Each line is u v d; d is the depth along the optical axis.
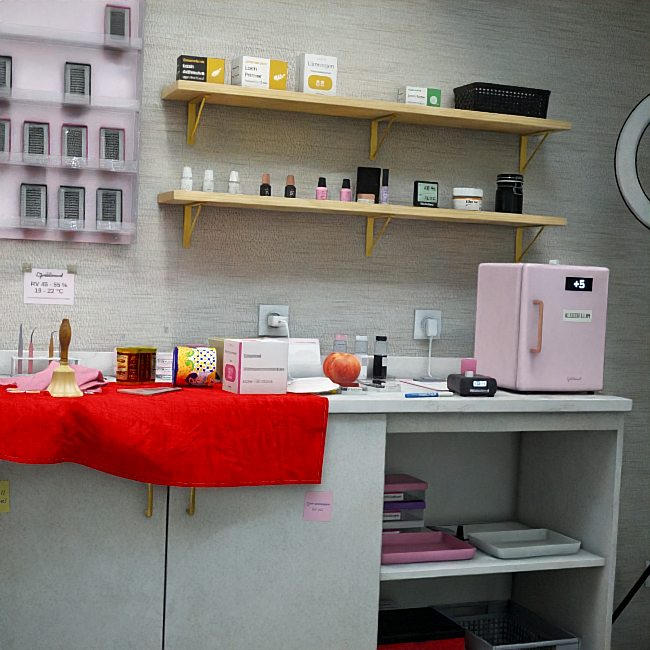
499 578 3.193
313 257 2.940
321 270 2.951
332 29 2.922
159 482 2.264
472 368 2.684
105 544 2.292
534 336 2.722
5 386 2.343
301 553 2.450
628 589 3.368
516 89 2.941
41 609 2.252
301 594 2.455
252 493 2.401
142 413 2.259
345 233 2.969
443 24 3.037
